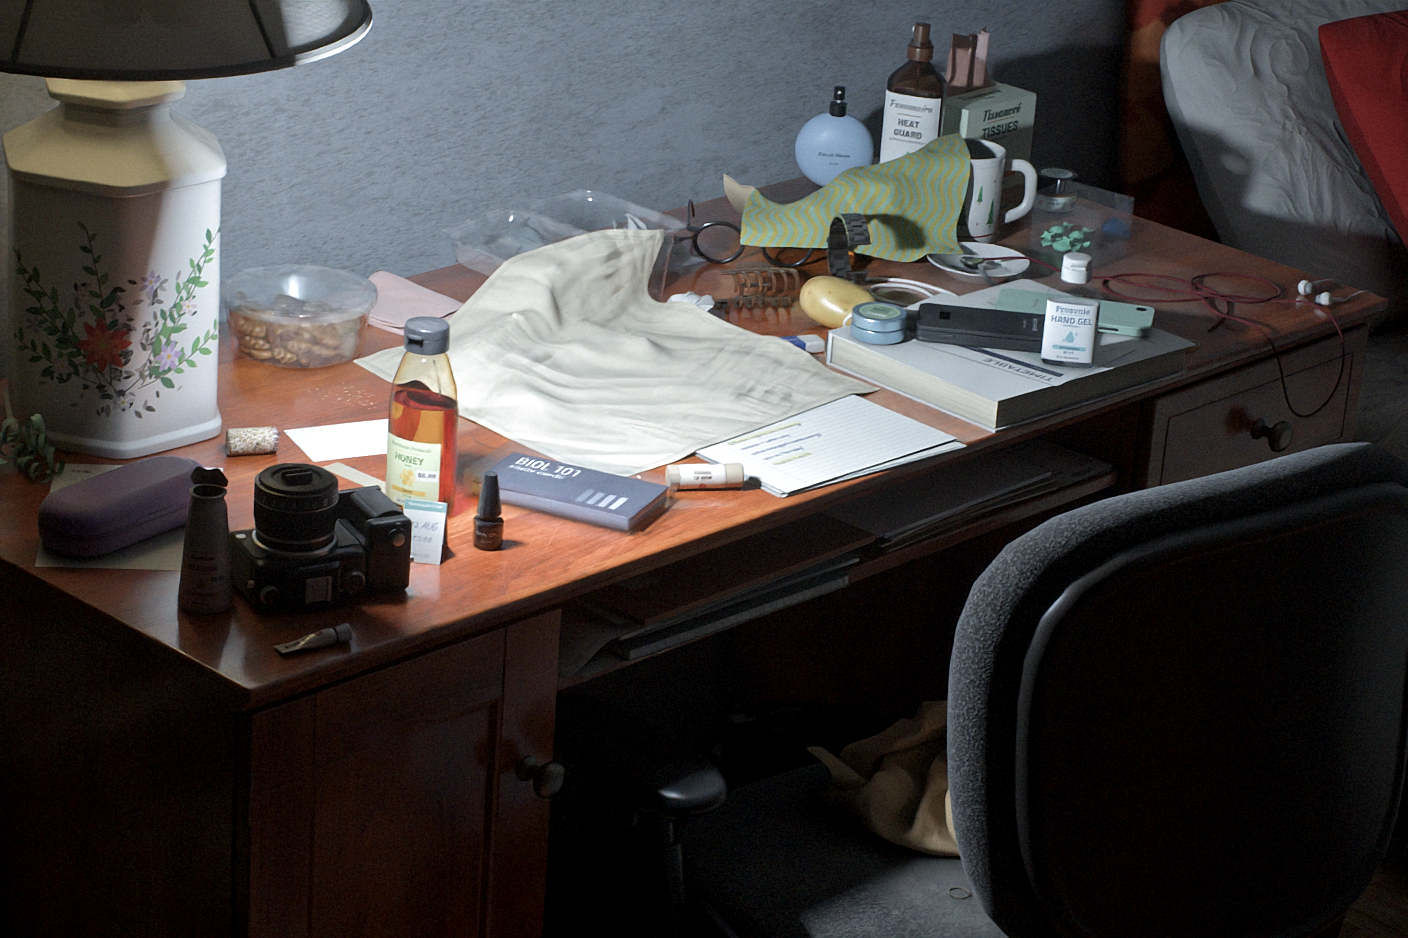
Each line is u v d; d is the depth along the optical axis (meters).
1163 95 4.434
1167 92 4.320
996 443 3.300
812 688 3.898
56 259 3.055
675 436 3.221
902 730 3.285
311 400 3.261
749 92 4.022
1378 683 2.974
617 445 3.205
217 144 3.128
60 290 3.063
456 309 3.483
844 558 3.229
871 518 3.311
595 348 3.380
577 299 3.450
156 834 2.851
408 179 3.684
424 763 2.898
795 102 4.084
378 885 2.902
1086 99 4.481
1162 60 4.319
